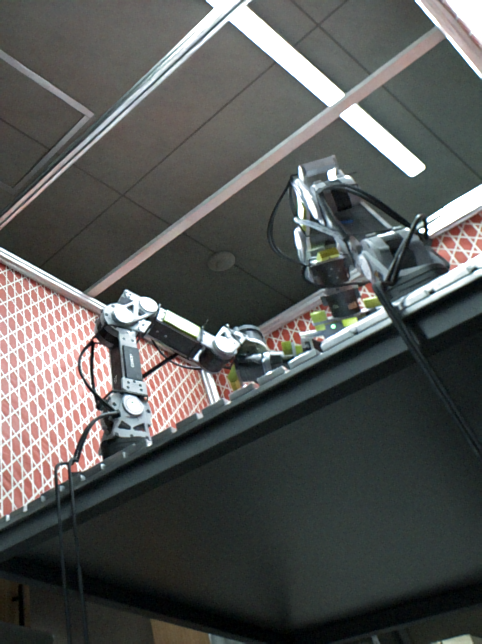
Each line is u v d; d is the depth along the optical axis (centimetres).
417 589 139.2
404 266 89.5
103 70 214.8
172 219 261.4
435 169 245.5
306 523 114.6
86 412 171.9
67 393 171.8
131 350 130.9
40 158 239.5
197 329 140.7
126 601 133.8
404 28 205.9
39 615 346.9
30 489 142.0
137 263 195.5
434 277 83.0
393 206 258.1
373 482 103.9
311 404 81.3
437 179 248.8
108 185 248.8
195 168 243.6
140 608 135.2
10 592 206.8
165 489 104.7
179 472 93.4
